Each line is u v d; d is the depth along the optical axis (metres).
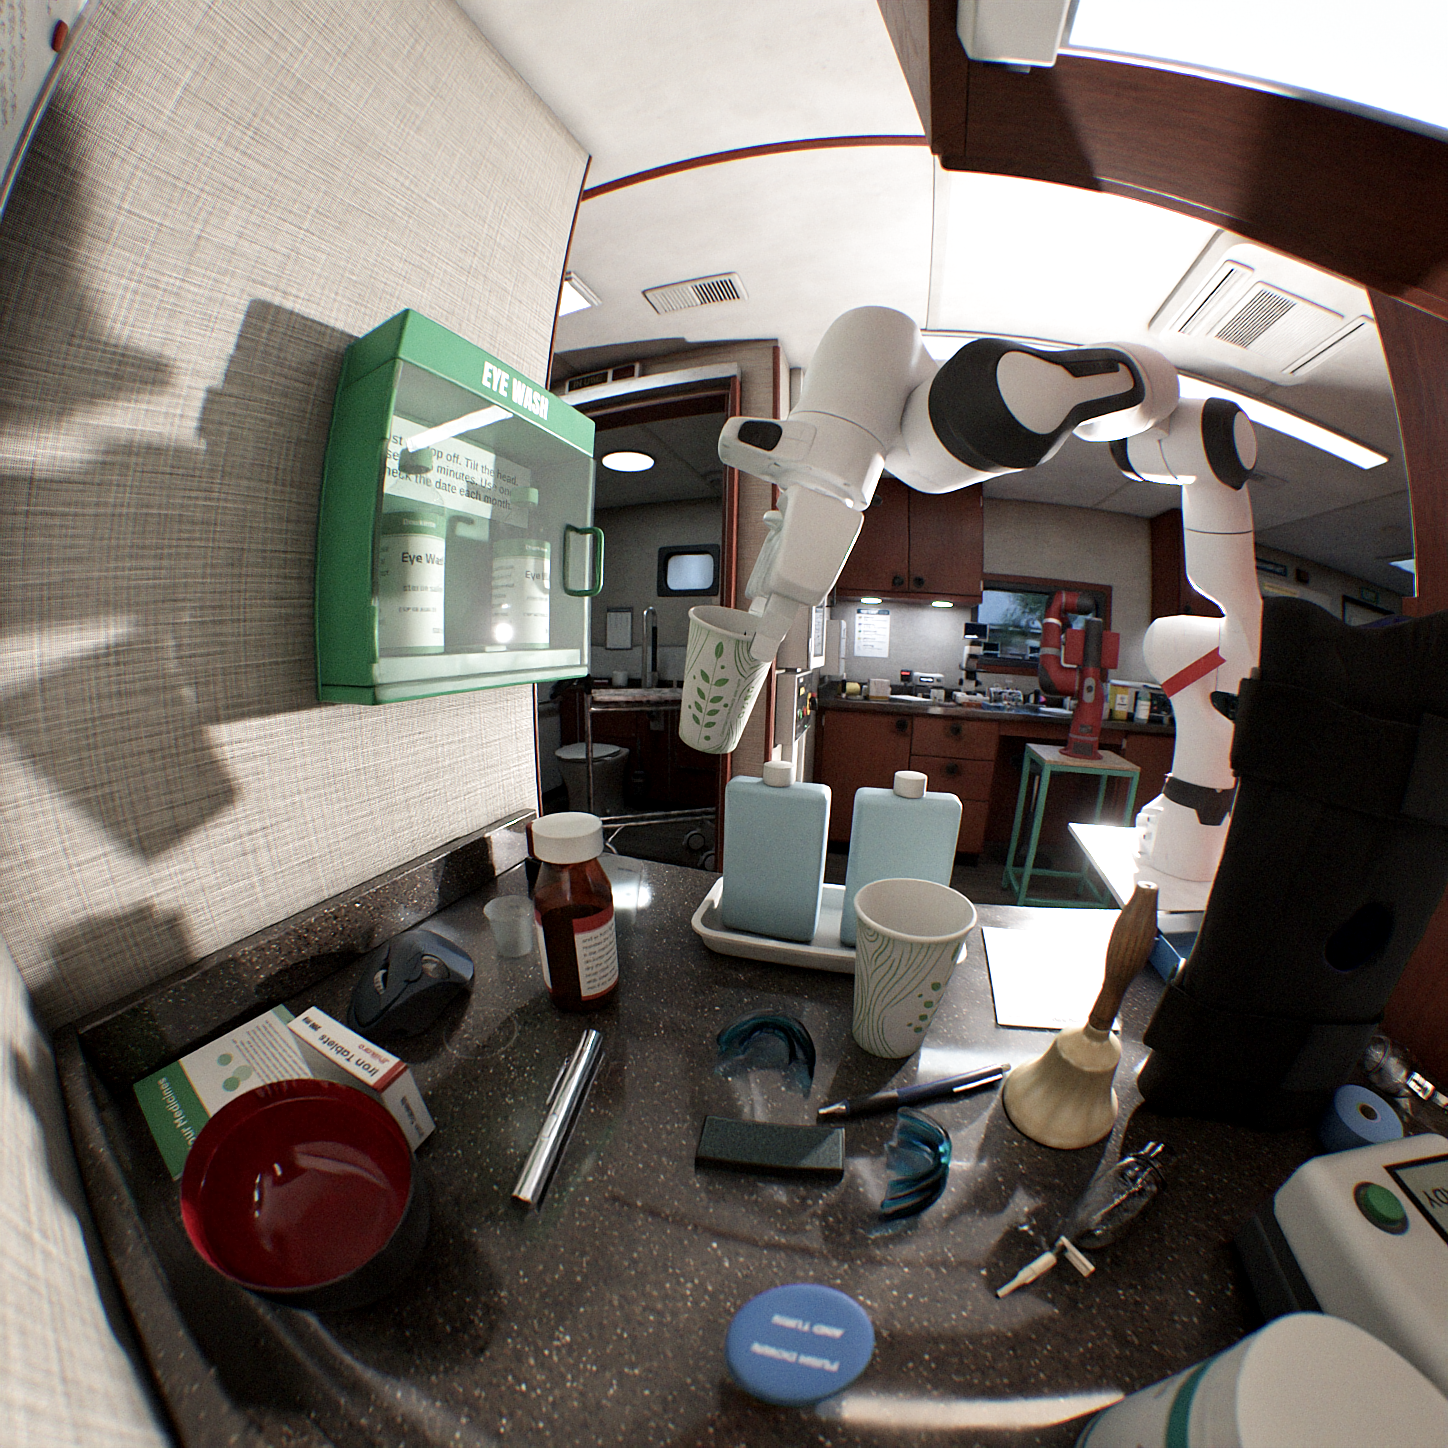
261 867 0.274
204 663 0.226
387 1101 0.171
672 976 0.379
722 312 1.153
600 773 3.093
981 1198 0.165
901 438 0.350
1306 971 0.125
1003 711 2.319
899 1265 0.136
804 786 0.413
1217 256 0.383
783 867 0.416
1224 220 0.090
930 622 2.893
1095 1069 0.189
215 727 0.238
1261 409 0.802
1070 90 0.064
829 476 0.334
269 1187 0.103
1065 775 2.694
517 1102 0.236
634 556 3.415
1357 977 0.099
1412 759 0.084
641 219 0.750
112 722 0.157
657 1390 0.077
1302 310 0.346
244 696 0.261
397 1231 0.093
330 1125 0.148
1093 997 0.307
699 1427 0.060
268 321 0.192
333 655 0.305
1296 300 0.335
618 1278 0.133
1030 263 0.721
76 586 0.120
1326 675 0.121
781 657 1.511
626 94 0.321
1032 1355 0.068
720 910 0.475
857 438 0.324
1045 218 0.553
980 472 0.315
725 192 0.667
